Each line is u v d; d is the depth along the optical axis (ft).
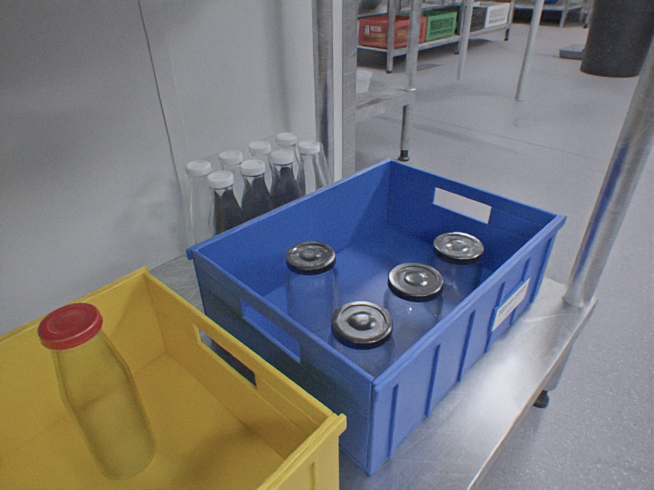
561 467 2.287
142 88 2.219
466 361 1.761
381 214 2.700
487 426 1.615
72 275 2.311
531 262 1.906
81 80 2.009
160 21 2.159
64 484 1.431
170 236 2.659
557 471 2.270
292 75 2.883
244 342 1.780
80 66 1.986
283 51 2.761
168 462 1.489
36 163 2.001
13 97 1.849
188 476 1.447
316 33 2.595
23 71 1.841
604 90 8.535
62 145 2.051
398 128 6.822
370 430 1.335
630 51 9.048
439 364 1.491
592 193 4.887
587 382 2.738
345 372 1.303
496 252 2.292
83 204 2.219
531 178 5.236
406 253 2.515
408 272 1.777
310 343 1.386
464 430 1.602
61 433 1.586
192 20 2.276
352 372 1.275
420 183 2.465
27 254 2.114
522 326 2.046
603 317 3.223
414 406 1.510
